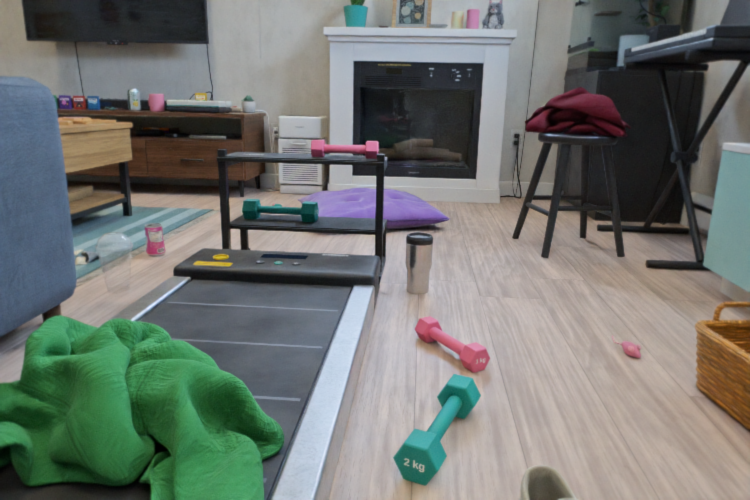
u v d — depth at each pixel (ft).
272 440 2.526
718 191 5.565
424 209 8.280
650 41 8.880
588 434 3.258
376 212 5.823
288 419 2.791
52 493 2.237
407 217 8.120
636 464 2.995
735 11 7.905
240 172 10.487
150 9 10.837
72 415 2.310
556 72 10.939
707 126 6.752
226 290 4.632
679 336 4.681
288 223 6.200
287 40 11.193
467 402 3.341
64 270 4.438
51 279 4.286
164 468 2.244
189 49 11.389
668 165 8.998
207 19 10.843
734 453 3.110
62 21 11.027
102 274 5.949
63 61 11.654
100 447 2.229
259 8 10.506
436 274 6.212
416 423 3.329
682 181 7.066
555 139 6.882
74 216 7.372
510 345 4.432
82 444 2.233
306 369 3.311
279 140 10.908
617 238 7.061
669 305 5.407
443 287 5.782
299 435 2.615
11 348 4.183
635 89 8.757
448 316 5.003
